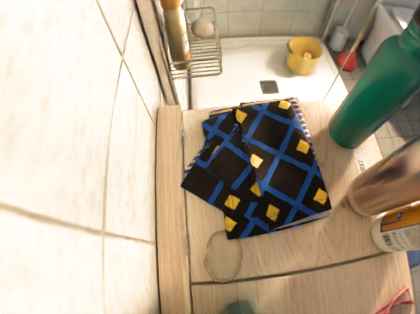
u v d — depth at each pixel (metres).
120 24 0.243
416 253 0.835
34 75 0.107
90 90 0.176
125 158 0.249
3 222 0.081
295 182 0.337
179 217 0.344
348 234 0.319
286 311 0.285
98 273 0.159
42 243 0.105
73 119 0.149
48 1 0.112
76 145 0.152
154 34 0.358
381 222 0.293
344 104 0.316
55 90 0.128
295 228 0.329
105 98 0.205
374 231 0.305
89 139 0.172
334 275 0.298
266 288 0.299
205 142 0.381
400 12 0.846
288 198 0.329
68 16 0.137
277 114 0.377
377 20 1.031
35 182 0.106
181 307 0.294
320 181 0.331
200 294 0.301
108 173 0.203
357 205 0.308
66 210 0.132
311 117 0.397
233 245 0.325
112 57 0.222
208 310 0.292
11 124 0.091
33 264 0.095
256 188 0.340
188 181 0.360
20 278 0.084
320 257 0.310
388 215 0.284
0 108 0.083
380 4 0.934
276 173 0.344
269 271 0.308
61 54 0.132
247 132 0.373
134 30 0.300
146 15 0.321
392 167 0.225
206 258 0.320
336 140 0.363
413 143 0.197
